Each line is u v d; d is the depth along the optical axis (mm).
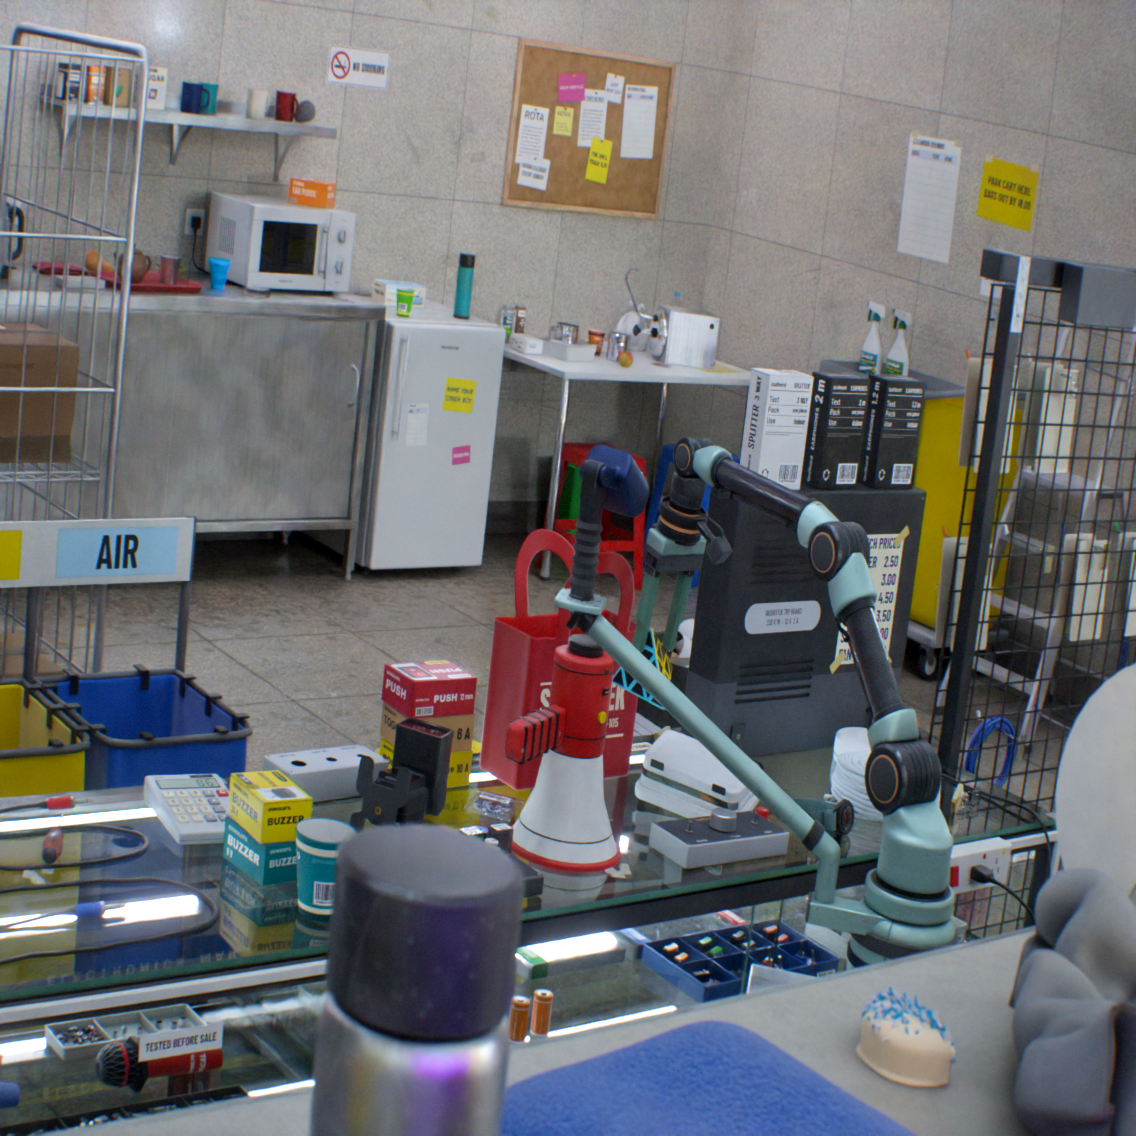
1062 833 1413
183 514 7767
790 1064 1022
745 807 3071
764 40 9532
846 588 2688
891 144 8934
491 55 8878
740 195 9688
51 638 6958
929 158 8763
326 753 2947
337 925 701
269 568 8243
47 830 2628
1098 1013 1116
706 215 9819
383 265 8761
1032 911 3363
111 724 4673
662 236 9677
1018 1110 1110
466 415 8419
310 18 8294
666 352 9167
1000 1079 1192
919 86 8795
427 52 8675
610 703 3155
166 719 4764
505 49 8916
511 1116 960
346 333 8054
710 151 9754
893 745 2620
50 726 4361
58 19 7618
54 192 7760
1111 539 8070
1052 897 1243
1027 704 8141
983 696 8150
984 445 3631
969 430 3730
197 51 8012
